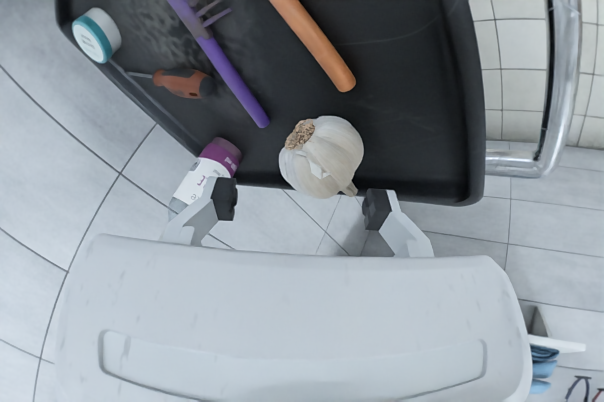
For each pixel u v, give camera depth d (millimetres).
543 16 379
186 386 56
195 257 82
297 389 61
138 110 355
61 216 271
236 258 84
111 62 211
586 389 243
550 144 85
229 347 64
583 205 545
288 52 137
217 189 115
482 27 560
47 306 243
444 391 58
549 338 319
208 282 77
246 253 87
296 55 137
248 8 115
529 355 59
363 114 159
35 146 224
